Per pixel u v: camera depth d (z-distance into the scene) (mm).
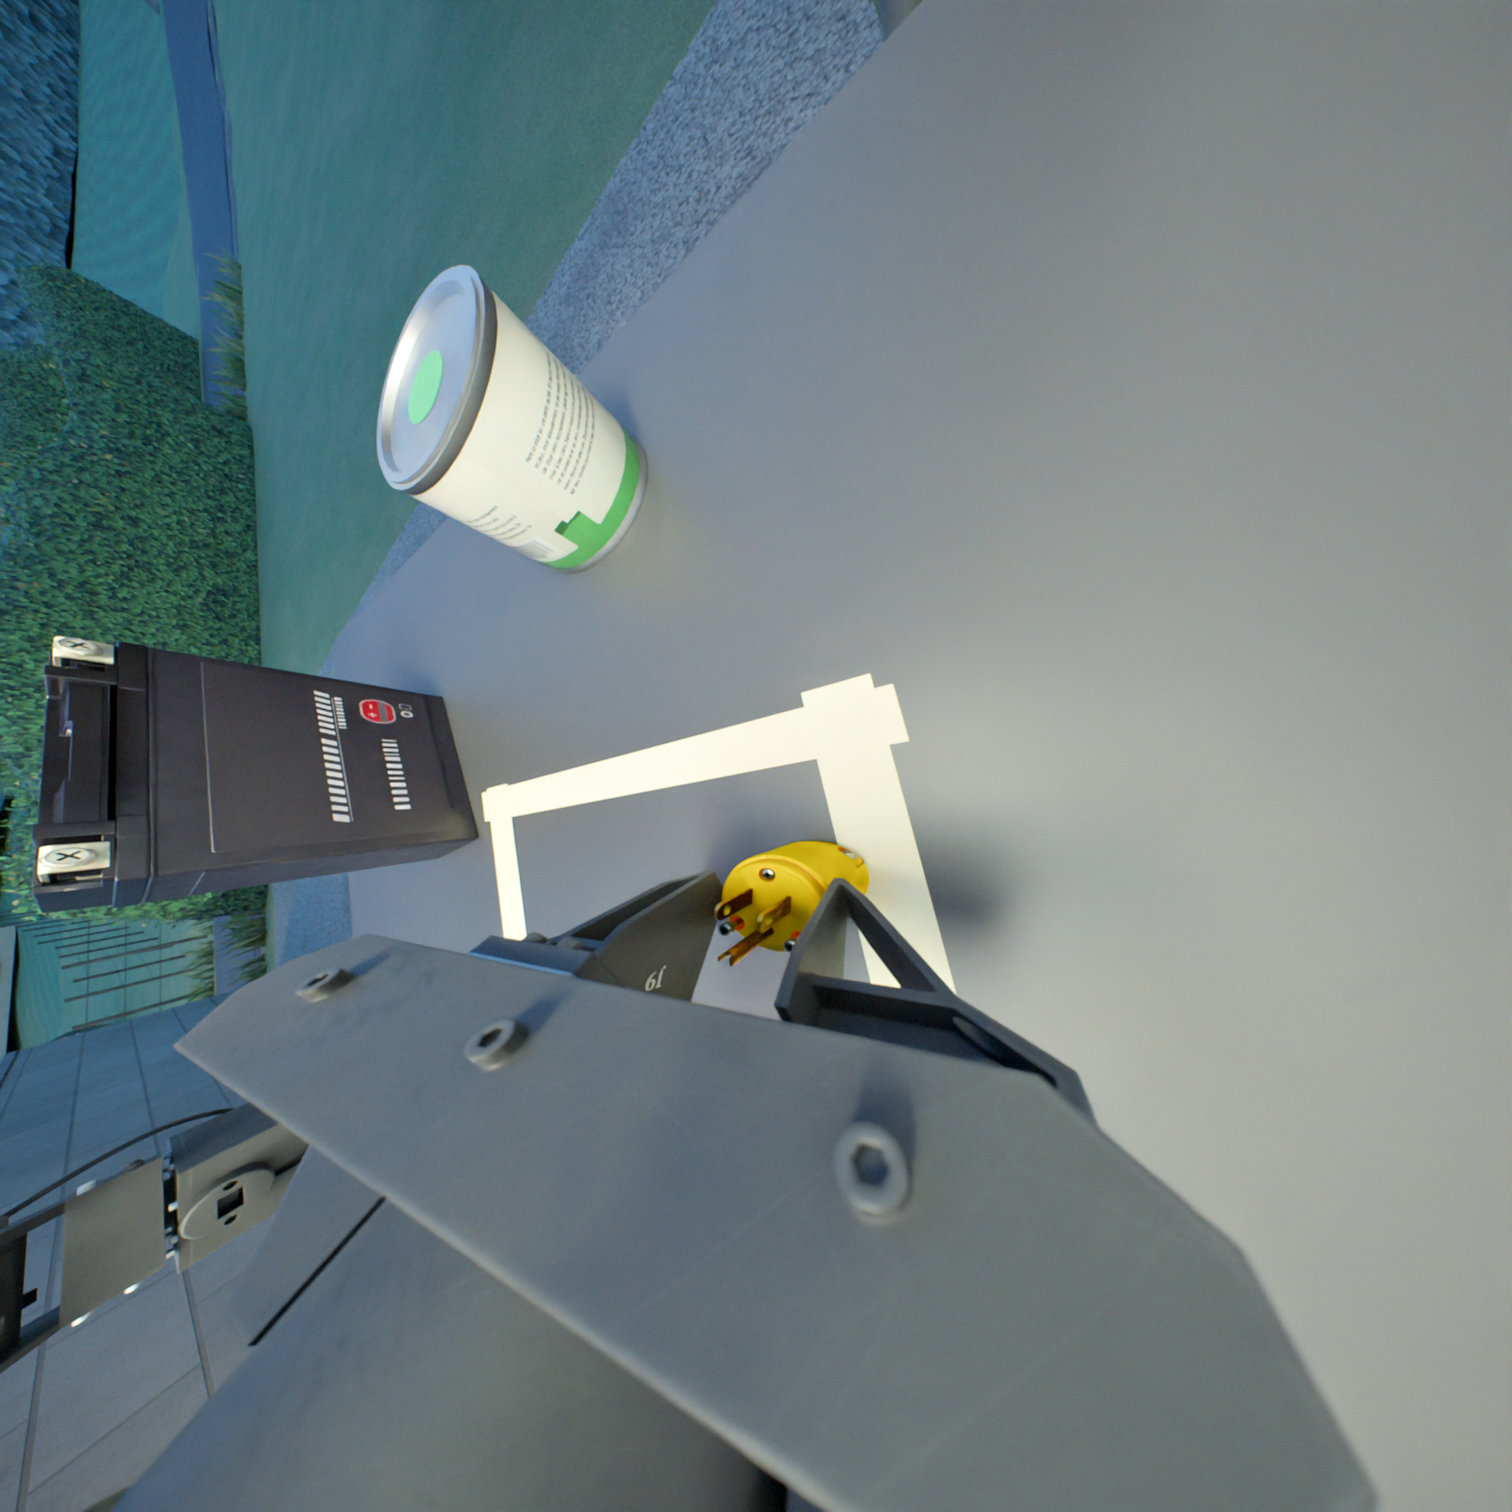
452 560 310
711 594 176
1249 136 94
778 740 158
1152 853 101
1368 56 85
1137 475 104
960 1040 61
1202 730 97
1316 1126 87
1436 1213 79
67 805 162
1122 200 106
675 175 1277
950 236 127
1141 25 104
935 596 129
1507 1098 75
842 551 145
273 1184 292
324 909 3205
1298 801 89
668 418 191
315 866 230
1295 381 90
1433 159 81
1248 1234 92
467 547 297
